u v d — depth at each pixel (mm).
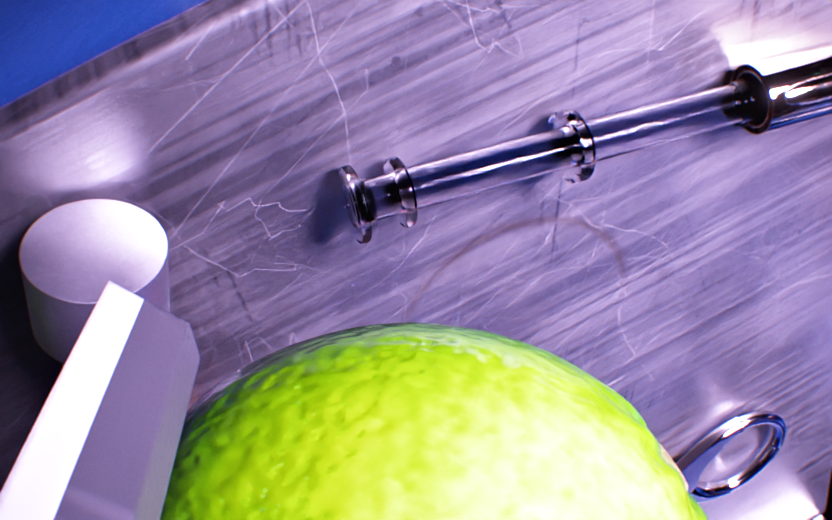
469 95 220
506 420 69
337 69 202
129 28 211
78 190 196
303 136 210
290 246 228
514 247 256
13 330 212
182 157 201
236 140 204
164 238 192
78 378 58
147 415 59
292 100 203
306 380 73
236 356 243
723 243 290
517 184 242
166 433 60
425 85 213
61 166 191
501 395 71
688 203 272
